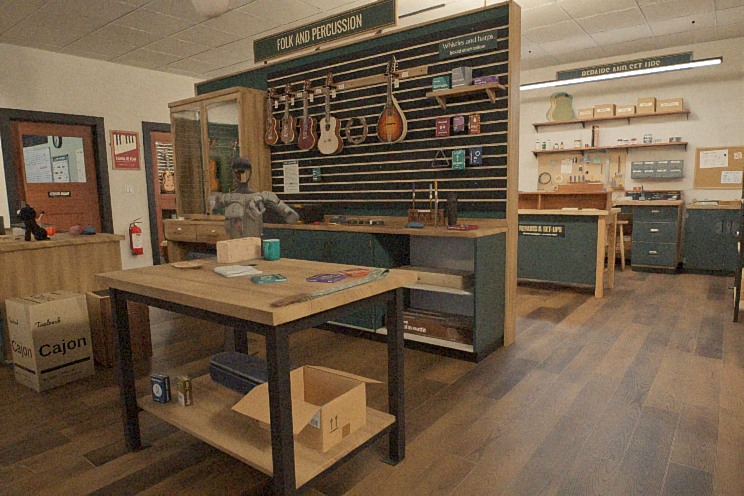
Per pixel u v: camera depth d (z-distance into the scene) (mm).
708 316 4013
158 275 1938
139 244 6570
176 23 4904
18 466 1973
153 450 2094
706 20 5073
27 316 2690
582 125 6838
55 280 3143
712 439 2076
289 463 1456
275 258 2288
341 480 1856
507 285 3315
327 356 3259
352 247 3494
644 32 5472
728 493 1706
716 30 5392
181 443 2151
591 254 4803
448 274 3158
